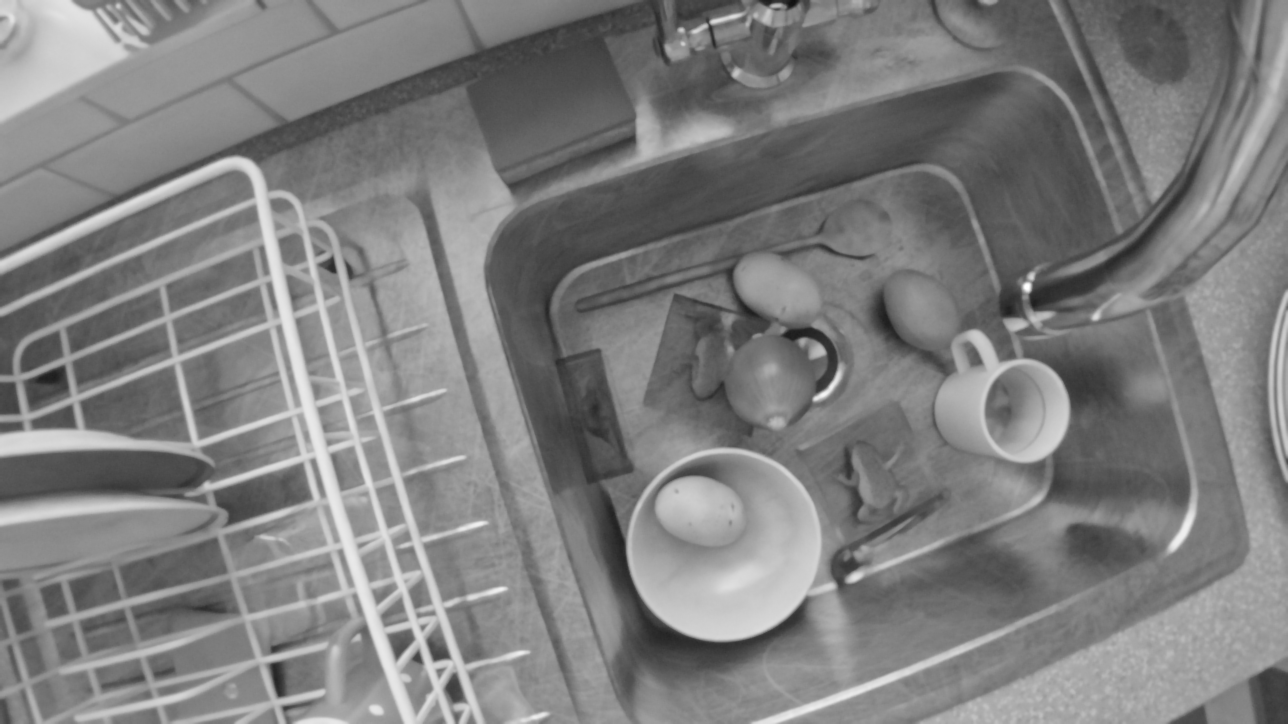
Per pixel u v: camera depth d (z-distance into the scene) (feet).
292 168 1.459
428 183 1.456
